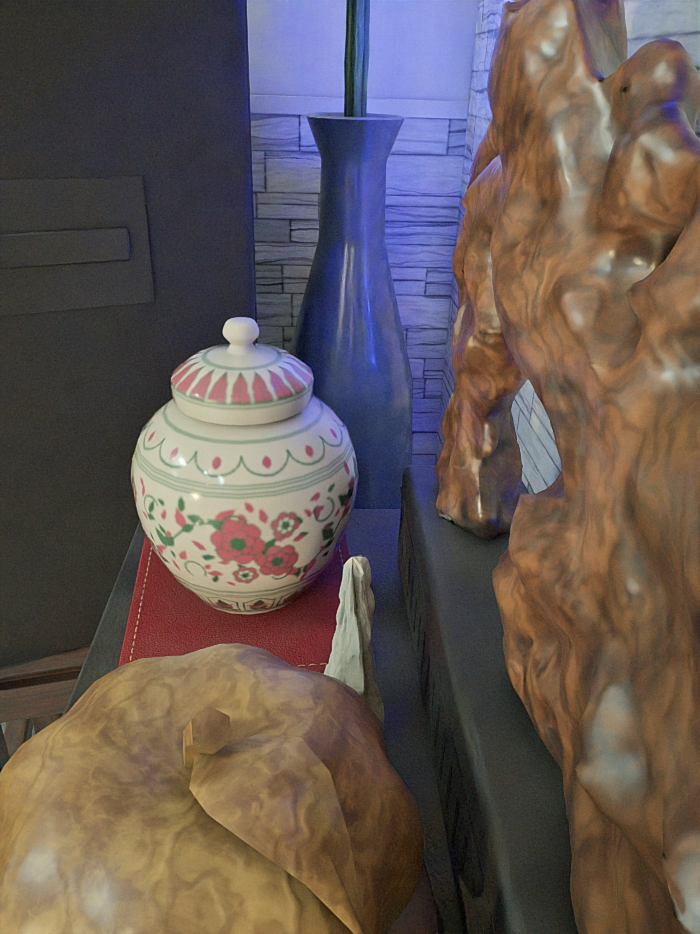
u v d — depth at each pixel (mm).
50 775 251
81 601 652
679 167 203
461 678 336
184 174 537
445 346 996
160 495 430
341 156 730
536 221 271
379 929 243
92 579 647
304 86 845
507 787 285
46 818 236
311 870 219
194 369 434
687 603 167
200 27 502
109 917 214
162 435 439
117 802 238
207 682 286
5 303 519
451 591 392
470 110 848
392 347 813
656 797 174
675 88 220
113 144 508
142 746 261
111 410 589
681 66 220
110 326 560
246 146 550
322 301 790
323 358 801
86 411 580
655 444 189
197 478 418
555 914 242
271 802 224
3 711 696
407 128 868
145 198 532
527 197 276
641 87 228
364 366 799
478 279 370
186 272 569
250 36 820
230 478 416
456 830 325
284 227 915
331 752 260
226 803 225
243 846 227
